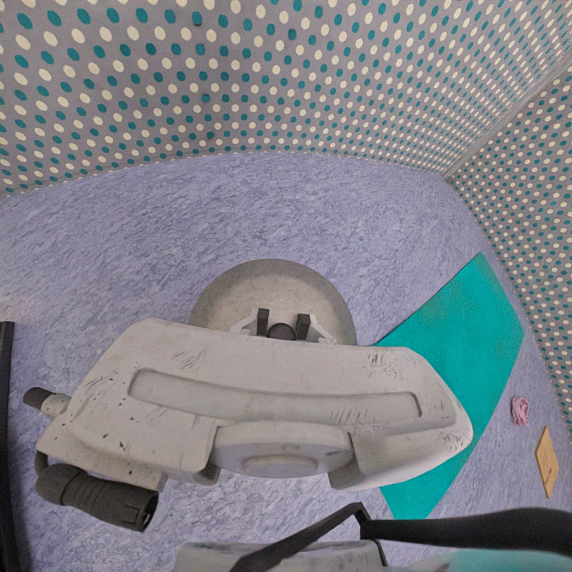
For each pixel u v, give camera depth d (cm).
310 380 8.3
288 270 19.5
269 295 17.3
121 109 15.0
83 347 13.2
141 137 19.1
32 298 13.0
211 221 21.8
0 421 8.0
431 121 28.1
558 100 18.0
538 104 21.0
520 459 18.3
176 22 10.1
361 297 22.6
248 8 10.7
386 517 13.0
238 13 10.9
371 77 19.6
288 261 20.9
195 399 6.4
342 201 28.4
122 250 17.8
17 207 15.4
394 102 23.8
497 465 17.3
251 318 13.5
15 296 12.4
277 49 14.8
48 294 13.7
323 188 28.6
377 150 34.4
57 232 16.1
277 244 22.6
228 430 5.0
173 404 5.9
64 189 18.3
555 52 14.0
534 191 27.1
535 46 13.8
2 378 9.2
